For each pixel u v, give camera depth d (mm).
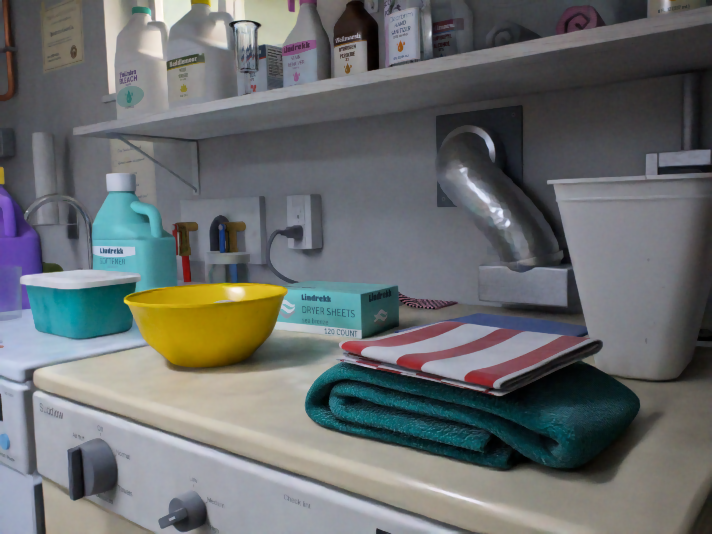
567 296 943
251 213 1489
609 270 612
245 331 699
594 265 619
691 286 583
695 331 650
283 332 915
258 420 534
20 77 2178
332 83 983
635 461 431
